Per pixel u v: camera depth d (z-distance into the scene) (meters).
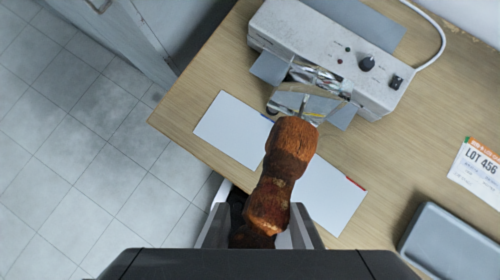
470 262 0.431
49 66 1.305
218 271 0.064
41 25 1.347
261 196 0.134
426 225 0.442
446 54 0.504
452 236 0.439
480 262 0.431
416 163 0.465
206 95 0.487
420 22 0.517
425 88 0.491
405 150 0.470
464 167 0.463
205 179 1.206
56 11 1.115
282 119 0.162
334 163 0.465
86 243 1.152
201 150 0.468
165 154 1.226
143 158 1.223
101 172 1.210
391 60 0.418
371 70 0.415
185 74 0.495
